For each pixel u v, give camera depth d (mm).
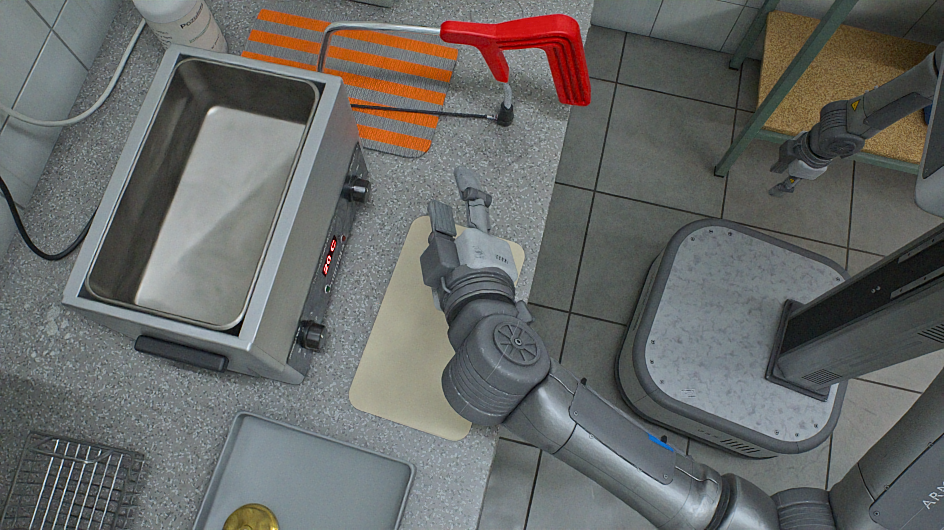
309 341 745
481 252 635
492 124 895
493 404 573
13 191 832
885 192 1857
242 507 745
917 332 1006
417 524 751
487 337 566
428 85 906
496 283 624
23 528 737
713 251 1529
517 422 584
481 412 579
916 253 1016
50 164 878
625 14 1936
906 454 512
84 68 909
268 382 797
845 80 1666
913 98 1011
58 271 836
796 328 1401
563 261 1798
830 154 1190
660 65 1972
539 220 856
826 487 1632
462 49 928
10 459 769
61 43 855
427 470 768
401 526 751
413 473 741
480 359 557
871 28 1754
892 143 1616
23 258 840
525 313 694
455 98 906
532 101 905
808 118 1635
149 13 793
